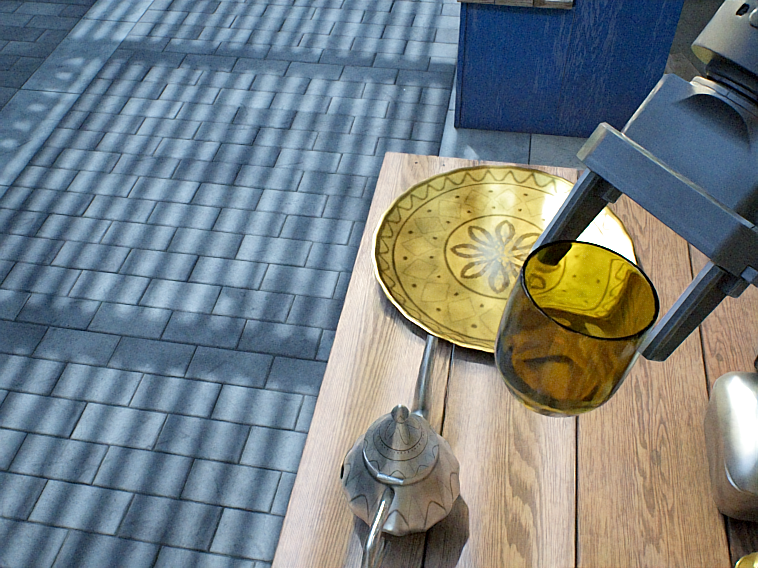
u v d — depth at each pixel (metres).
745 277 0.362
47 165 2.360
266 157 2.357
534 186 1.038
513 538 0.708
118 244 2.111
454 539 0.709
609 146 0.404
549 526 0.715
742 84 0.360
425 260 0.948
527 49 2.187
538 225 0.986
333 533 0.715
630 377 0.827
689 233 0.370
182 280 2.014
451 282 0.922
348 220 2.158
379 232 0.967
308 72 2.678
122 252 2.086
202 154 2.375
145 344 1.866
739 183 0.360
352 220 2.156
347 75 2.657
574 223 0.437
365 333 0.877
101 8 3.043
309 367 1.807
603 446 0.770
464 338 0.861
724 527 0.709
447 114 2.485
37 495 1.602
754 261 0.361
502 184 1.043
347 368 0.844
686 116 0.381
